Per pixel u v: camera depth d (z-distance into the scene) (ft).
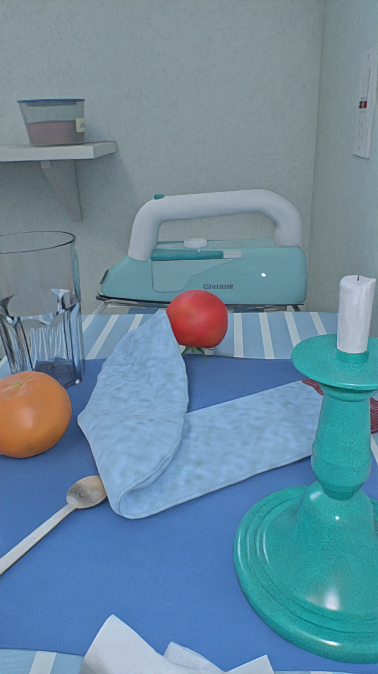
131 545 0.902
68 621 0.772
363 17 2.035
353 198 2.186
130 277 2.183
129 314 1.986
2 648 0.742
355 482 0.726
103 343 1.735
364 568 0.757
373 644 0.692
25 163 3.368
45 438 1.107
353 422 0.694
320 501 0.775
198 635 0.742
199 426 1.195
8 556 0.875
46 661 0.722
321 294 2.981
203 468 1.052
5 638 0.753
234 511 0.967
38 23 3.032
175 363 1.435
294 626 0.718
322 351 0.708
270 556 0.822
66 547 0.905
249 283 2.055
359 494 0.784
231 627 0.751
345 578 0.750
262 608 0.750
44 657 0.727
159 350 1.491
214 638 0.737
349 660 0.694
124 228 3.495
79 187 3.404
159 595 0.805
